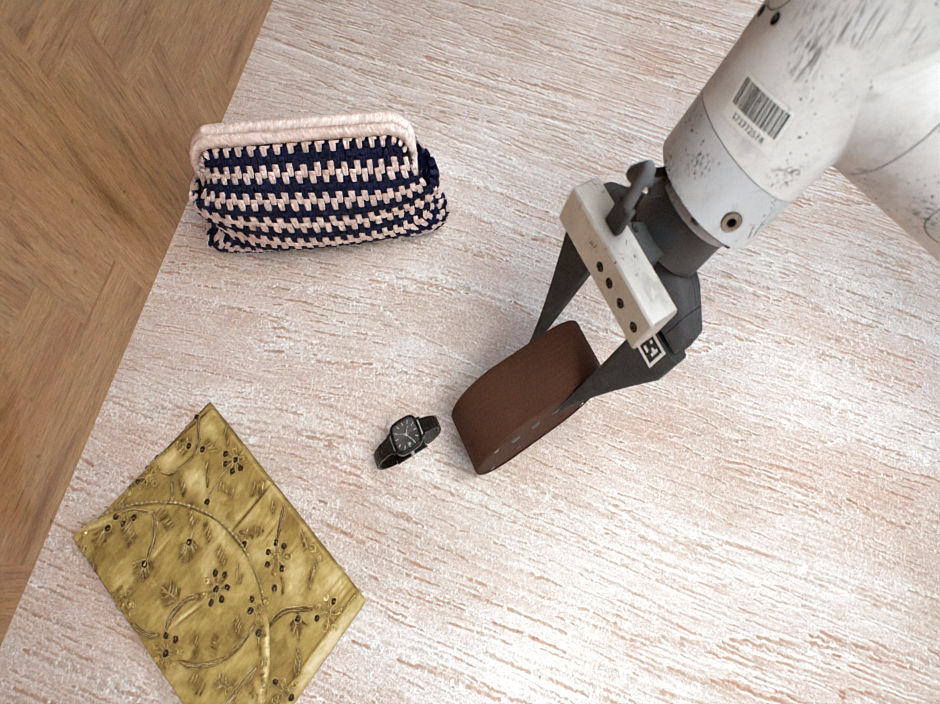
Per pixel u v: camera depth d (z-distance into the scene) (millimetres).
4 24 378
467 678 473
